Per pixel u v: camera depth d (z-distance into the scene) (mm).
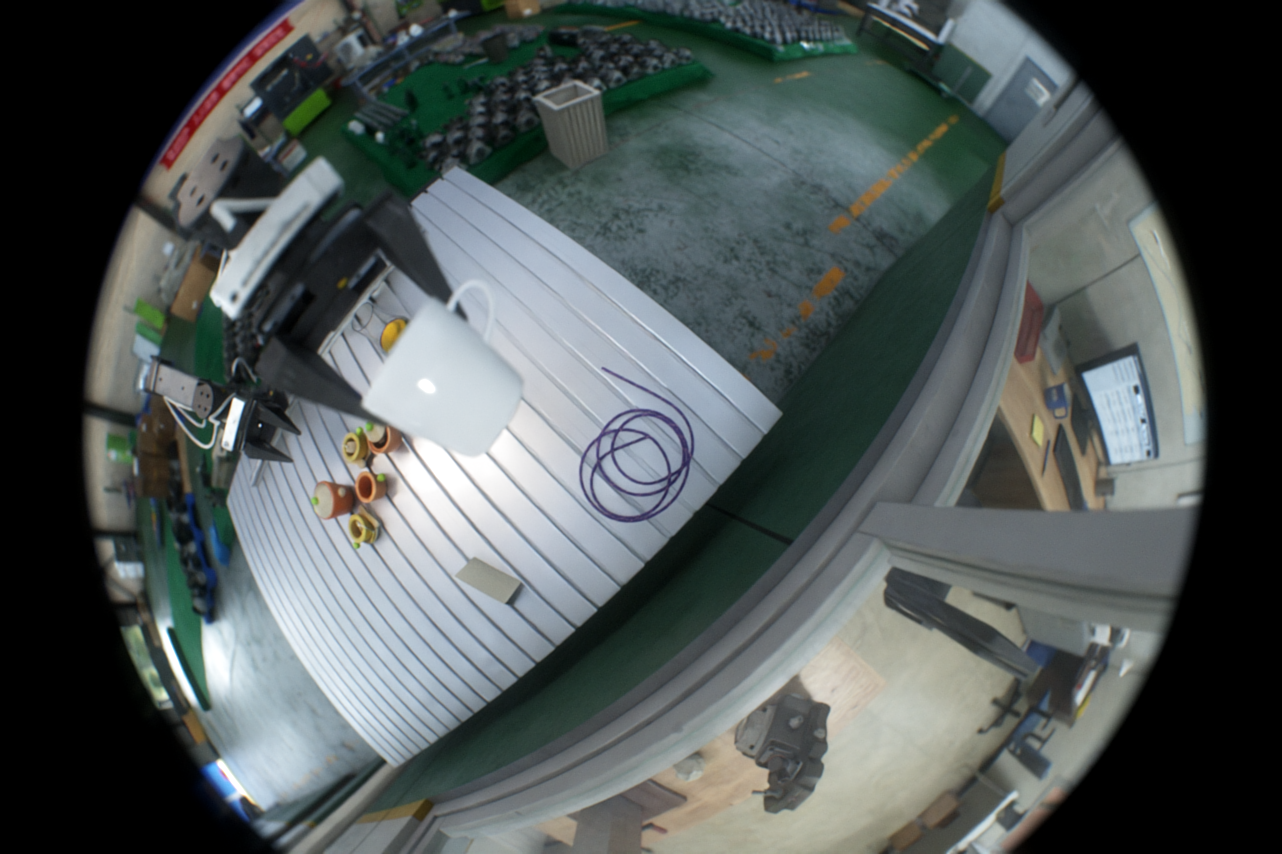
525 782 260
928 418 311
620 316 548
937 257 609
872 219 1512
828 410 612
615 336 543
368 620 478
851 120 1677
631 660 392
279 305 117
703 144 1590
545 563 497
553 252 568
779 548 352
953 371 318
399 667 465
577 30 1494
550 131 1373
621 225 1500
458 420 188
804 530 337
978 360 320
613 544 500
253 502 513
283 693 1108
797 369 1388
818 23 1698
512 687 713
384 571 494
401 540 502
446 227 588
